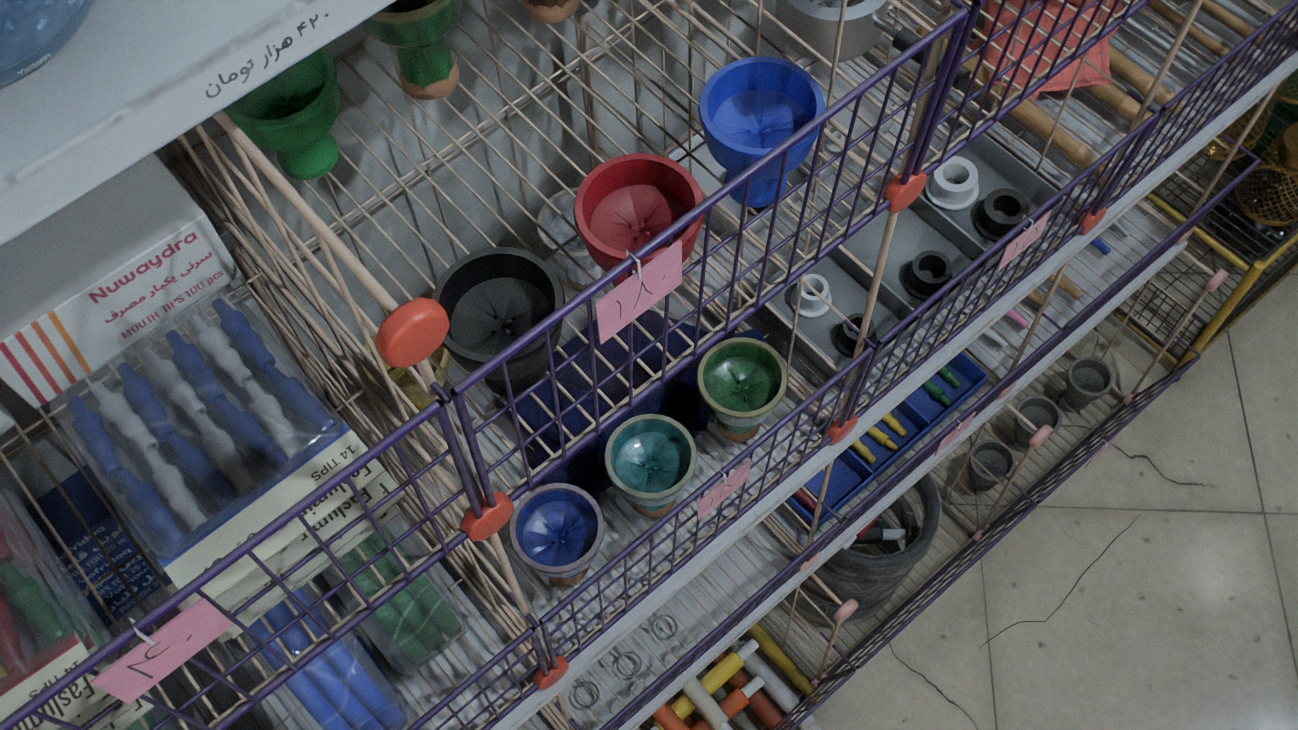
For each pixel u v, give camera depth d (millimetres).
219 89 509
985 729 1824
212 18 506
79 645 638
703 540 1119
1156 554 1935
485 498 723
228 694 1088
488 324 729
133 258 741
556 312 589
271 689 689
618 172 754
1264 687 1838
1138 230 1716
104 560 1022
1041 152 1319
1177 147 1292
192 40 501
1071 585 1917
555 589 1120
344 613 1117
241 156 599
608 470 1051
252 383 700
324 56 795
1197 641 1872
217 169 942
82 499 991
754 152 748
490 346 721
